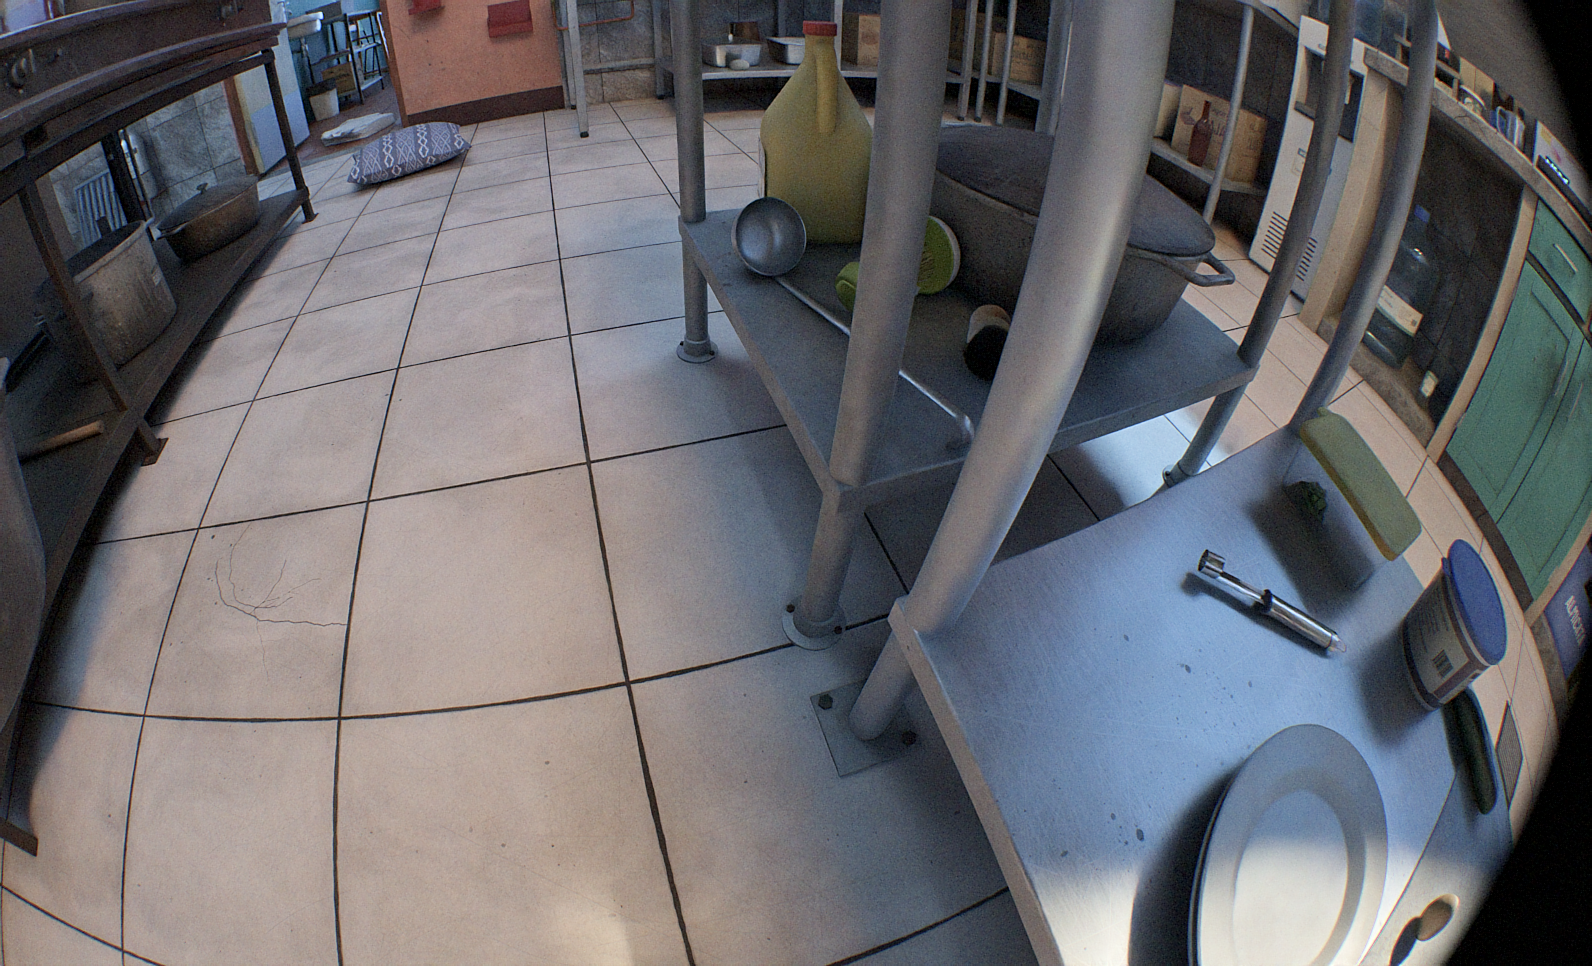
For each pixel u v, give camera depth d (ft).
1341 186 2.883
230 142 7.452
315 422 3.007
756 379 3.097
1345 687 0.748
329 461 2.759
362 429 2.941
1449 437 1.706
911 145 0.917
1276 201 3.848
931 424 1.618
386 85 15.941
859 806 1.493
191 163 7.384
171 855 1.171
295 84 9.392
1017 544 2.181
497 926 1.234
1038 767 0.915
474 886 1.327
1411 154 0.662
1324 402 1.351
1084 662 1.072
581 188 5.539
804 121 2.202
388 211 5.626
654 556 2.281
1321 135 1.091
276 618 2.036
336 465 2.734
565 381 3.162
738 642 1.978
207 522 2.431
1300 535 1.173
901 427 1.616
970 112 8.552
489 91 8.322
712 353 3.242
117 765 1.375
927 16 0.766
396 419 2.991
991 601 1.236
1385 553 0.787
